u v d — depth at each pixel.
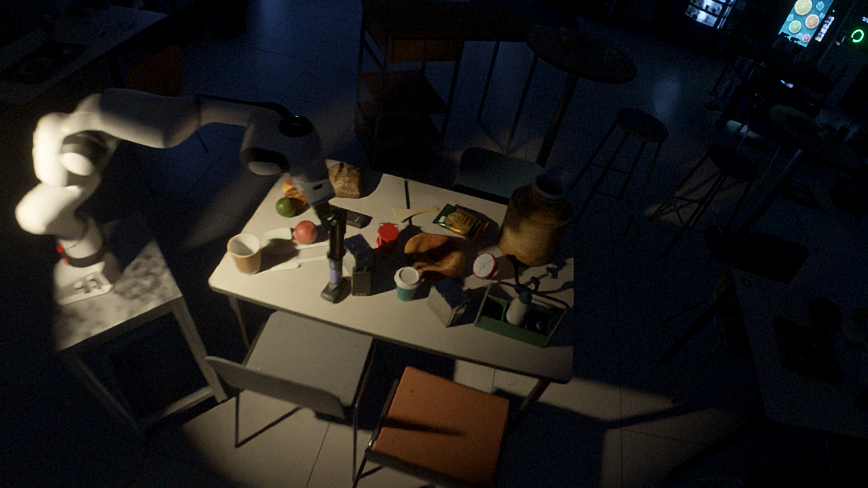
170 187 2.626
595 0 6.163
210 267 2.303
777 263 2.157
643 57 5.765
